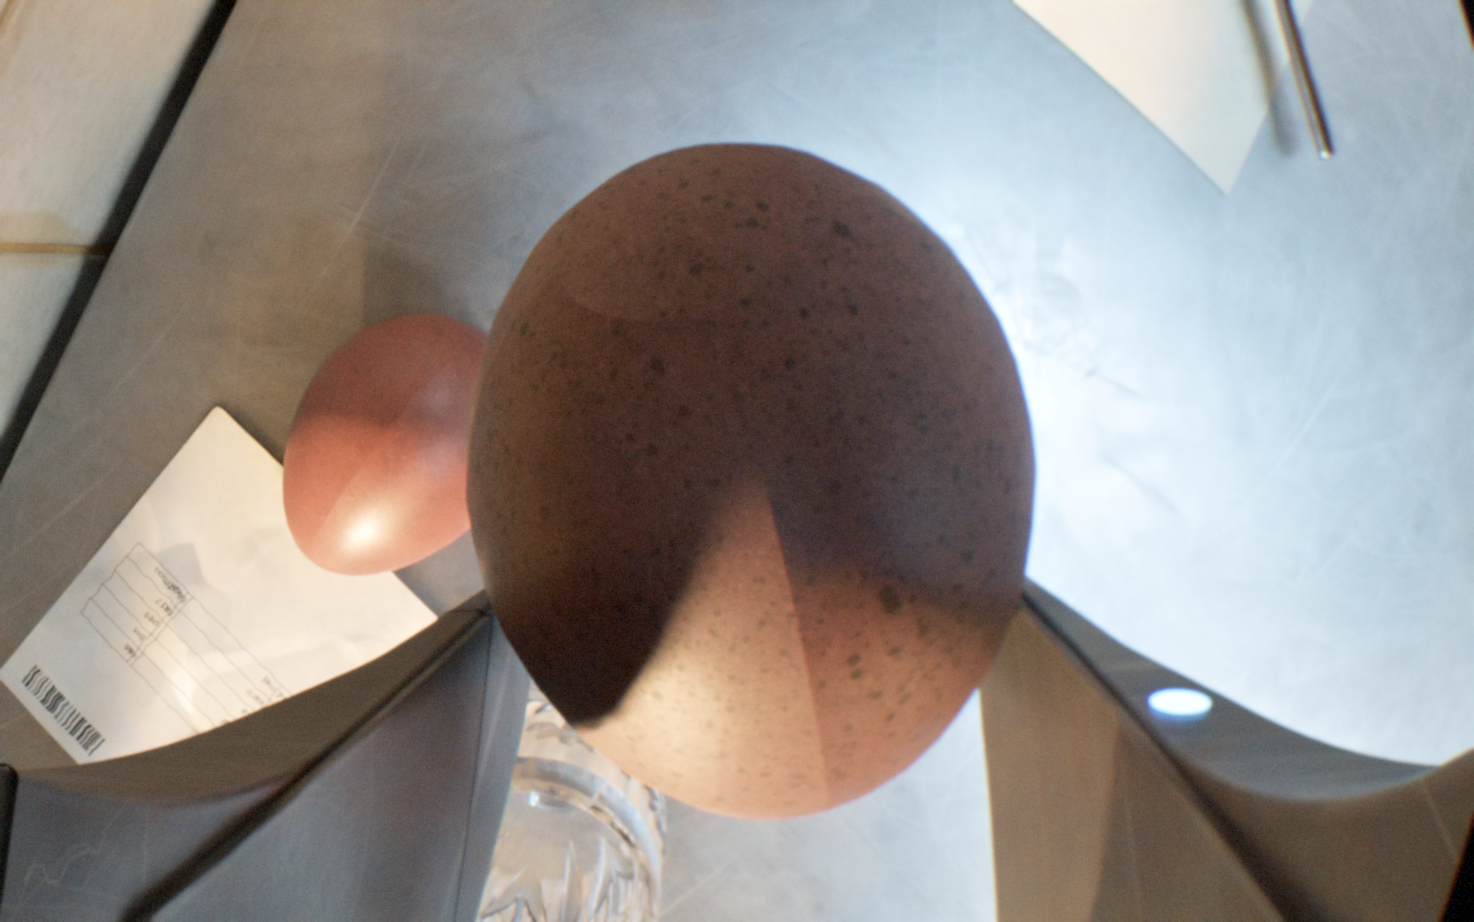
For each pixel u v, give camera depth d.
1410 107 0.199
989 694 0.106
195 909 0.068
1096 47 0.253
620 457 0.090
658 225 0.092
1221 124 0.236
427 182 0.348
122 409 0.398
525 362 0.100
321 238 0.364
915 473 0.080
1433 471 0.207
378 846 0.095
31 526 0.417
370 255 0.358
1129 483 0.264
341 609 0.373
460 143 0.343
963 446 0.080
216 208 0.377
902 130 0.286
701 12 0.307
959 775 0.294
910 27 0.280
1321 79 0.216
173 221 0.383
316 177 0.362
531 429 0.098
